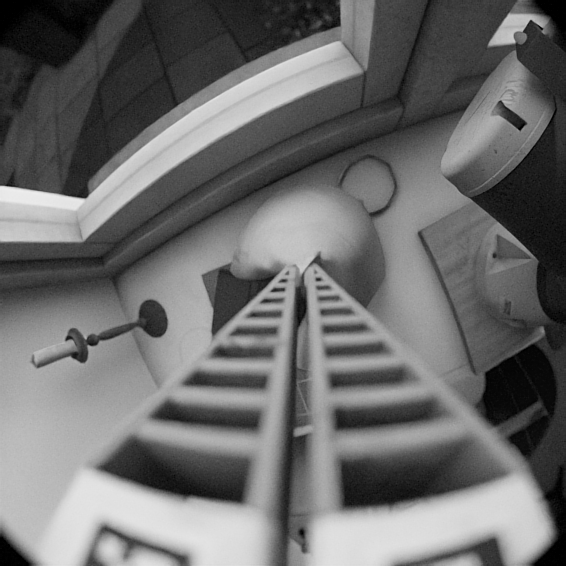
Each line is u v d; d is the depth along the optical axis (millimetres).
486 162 78
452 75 146
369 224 226
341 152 262
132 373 322
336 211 182
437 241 236
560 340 163
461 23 84
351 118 210
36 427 160
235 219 297
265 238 163
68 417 201
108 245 266
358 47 134
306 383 297
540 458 934
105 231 232
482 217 221
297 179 277
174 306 329
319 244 115
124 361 318
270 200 255
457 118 225
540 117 51
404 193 253
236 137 187
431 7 83
